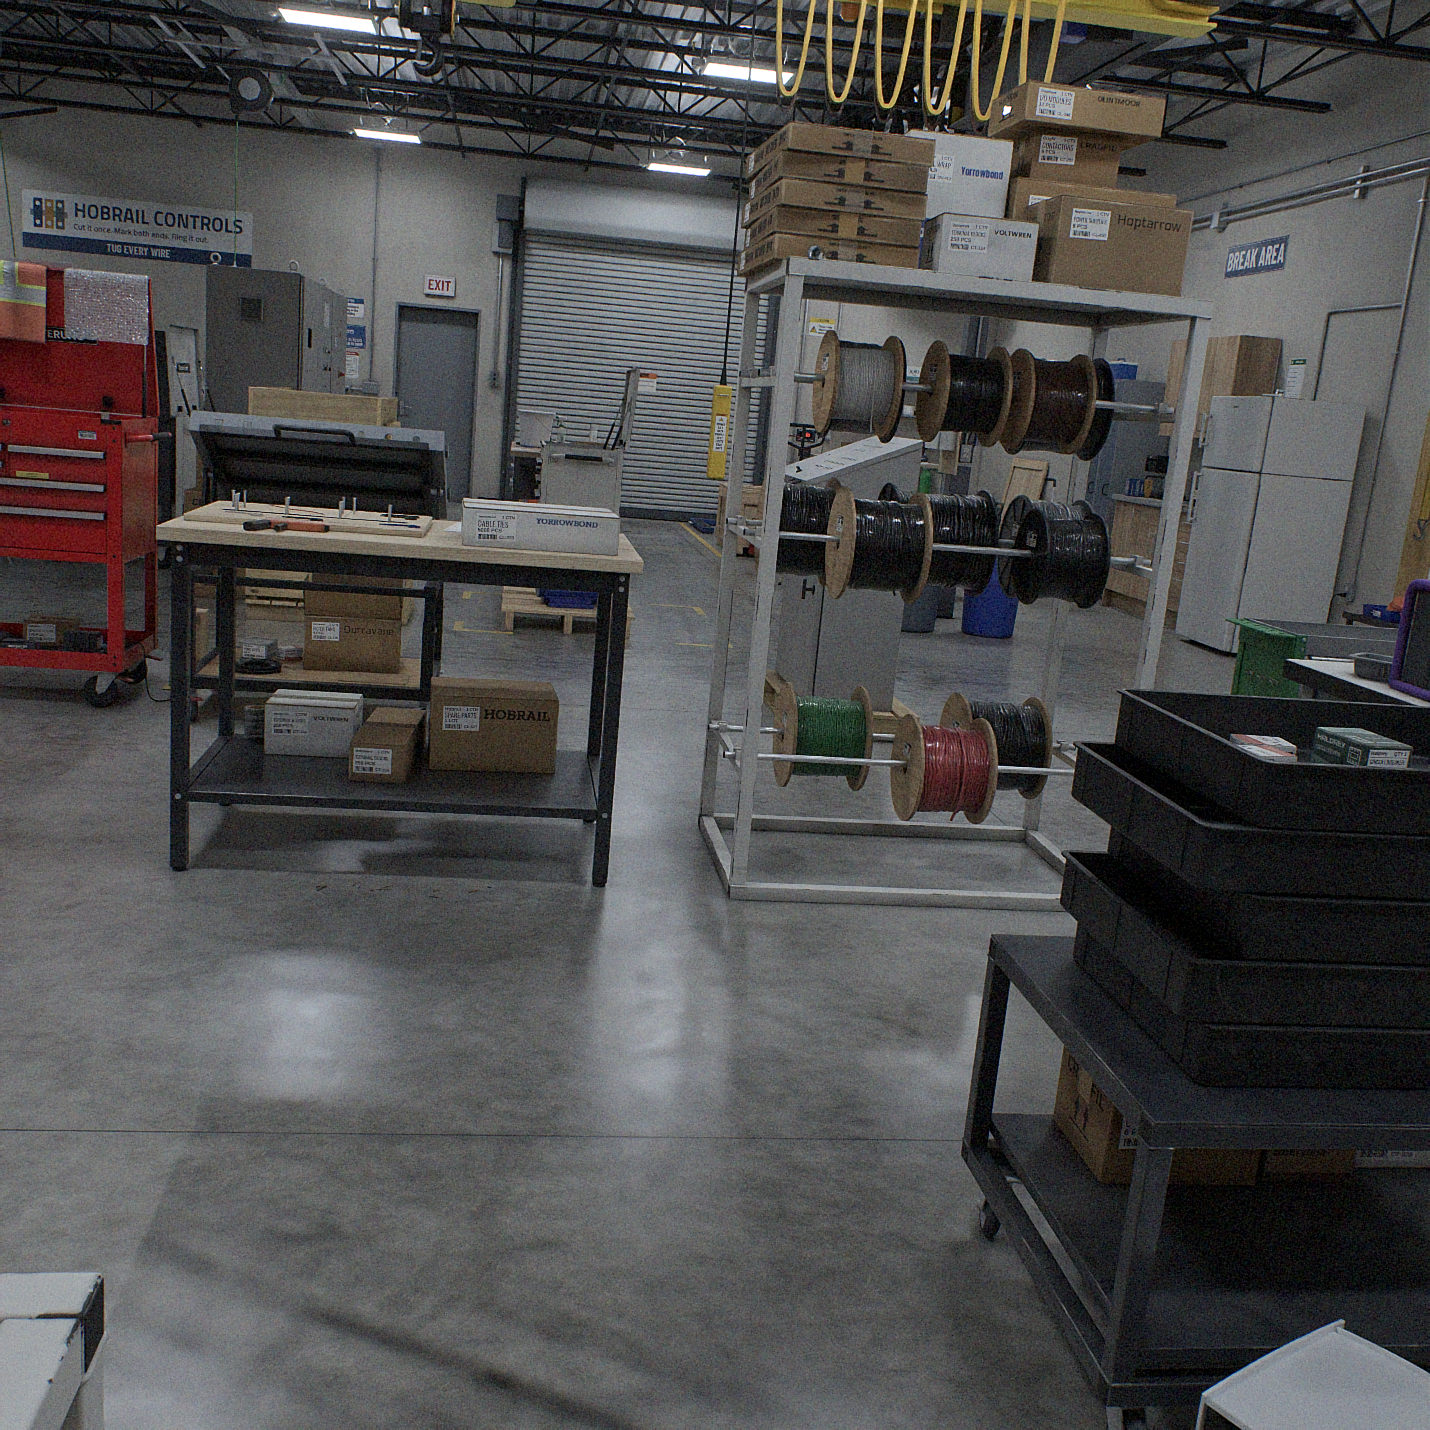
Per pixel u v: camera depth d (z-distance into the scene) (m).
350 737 4.064
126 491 5.174
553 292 15.451
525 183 14.774
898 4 6.164
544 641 7.579
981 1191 2.333
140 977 3.029
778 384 3.544
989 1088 2.275
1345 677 2.702
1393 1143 1.722
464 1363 1.922
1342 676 2.711
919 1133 2.658
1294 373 9.949
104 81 12.436
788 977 3.341
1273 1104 1.741
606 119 15.144
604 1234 2.247
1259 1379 1.636
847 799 4.958
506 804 3.764
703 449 16.034
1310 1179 2.186
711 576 11.190
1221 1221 2.051
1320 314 9.668
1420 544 8.448
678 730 5.781
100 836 3.892
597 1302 2.077
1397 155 8.907
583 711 5.975
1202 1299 1.858
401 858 3.932
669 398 15.866
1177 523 3.766
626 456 15.936
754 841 4.377
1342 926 1.745
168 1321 1.953
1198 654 9.283
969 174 3.856
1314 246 9.789
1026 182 3.833
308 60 12.633
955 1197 2.448
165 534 3.455
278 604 7.432
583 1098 2.677
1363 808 1.712
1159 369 12.058
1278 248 10.250
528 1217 2.275
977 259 3.590
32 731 4.896
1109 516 11.873
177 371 8.615
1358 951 1.757
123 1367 1.856
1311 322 9.773
